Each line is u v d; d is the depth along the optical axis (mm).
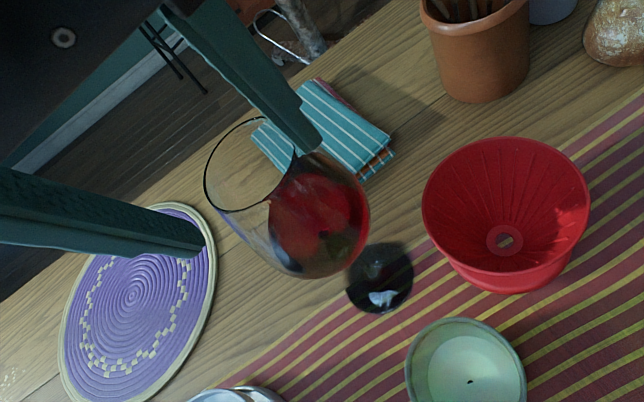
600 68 395
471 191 342
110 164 2206
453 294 358
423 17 379
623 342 290
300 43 1741
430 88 480
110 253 145
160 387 453
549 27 443
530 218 331
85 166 2325
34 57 71
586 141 366
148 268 553
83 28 73
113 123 2412
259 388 380
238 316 456
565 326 310
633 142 348
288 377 393
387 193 441
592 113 378
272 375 401
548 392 296
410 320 365
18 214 108
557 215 296
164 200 617
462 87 424
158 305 514
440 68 430
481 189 342
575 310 312
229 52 109
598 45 378
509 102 423
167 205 598
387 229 420
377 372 357
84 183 2241
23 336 622
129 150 2183
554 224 298
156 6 78
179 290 509
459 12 432
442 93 469
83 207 130
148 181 1966
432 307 361
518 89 426
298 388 383
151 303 521
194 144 1932
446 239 310
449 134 439
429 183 320
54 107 81
